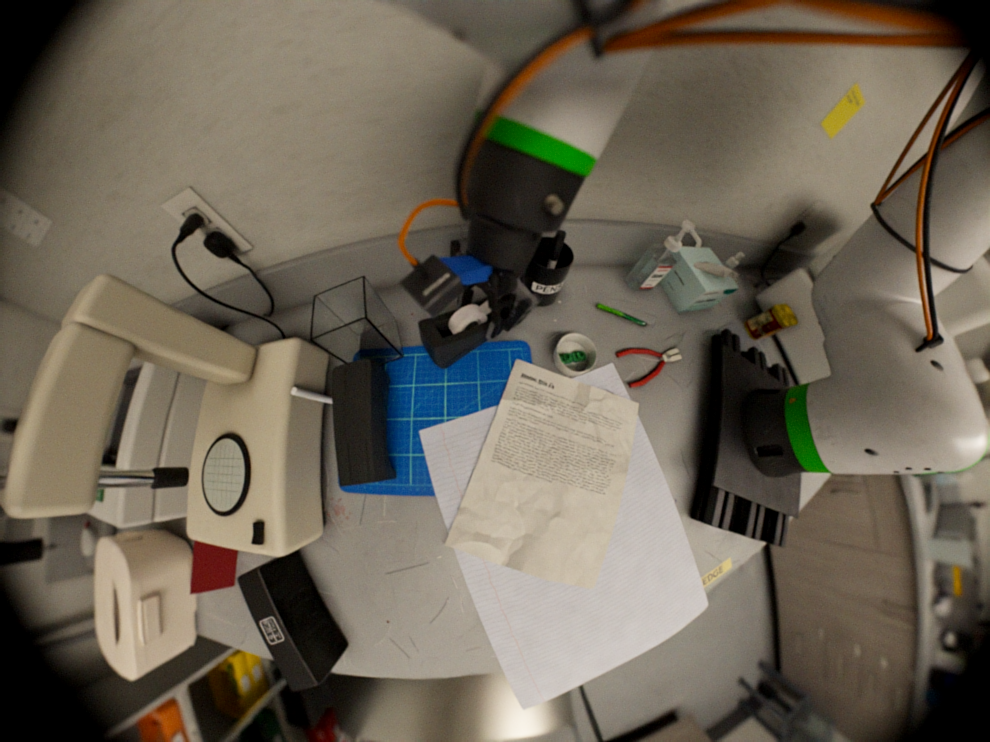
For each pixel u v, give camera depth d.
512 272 0.208
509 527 0.230
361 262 0.296
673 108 0.161
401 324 0.335
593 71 0.066
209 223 0.158
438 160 0.207
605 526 0.233
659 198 0.289
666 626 0.170
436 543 0.218
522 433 0.275
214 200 0.142
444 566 0.207
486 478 0.250
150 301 0.086
